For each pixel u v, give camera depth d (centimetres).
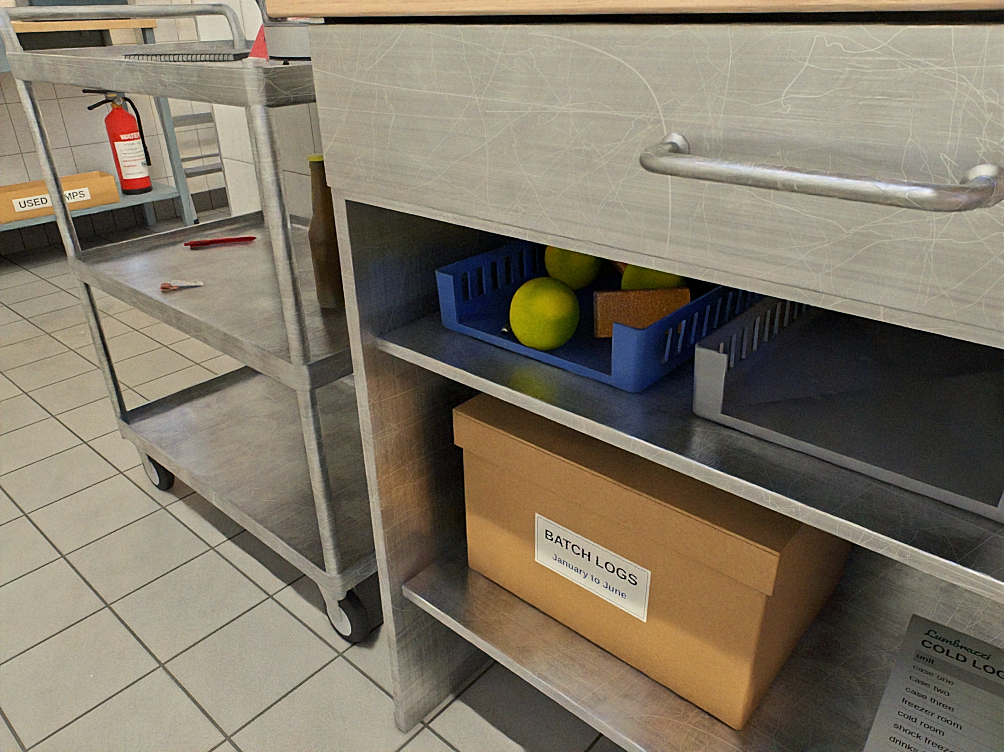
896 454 55.1
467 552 99.0
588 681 79.8
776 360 69.8
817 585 82.0
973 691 77.1
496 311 82.3
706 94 40.8
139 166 315.3
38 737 105.5
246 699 110.6
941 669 79.8
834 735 73.3
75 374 211.3
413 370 83.7
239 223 162.3
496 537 89.8
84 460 170.6
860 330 75.6
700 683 75.1
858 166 37.0
